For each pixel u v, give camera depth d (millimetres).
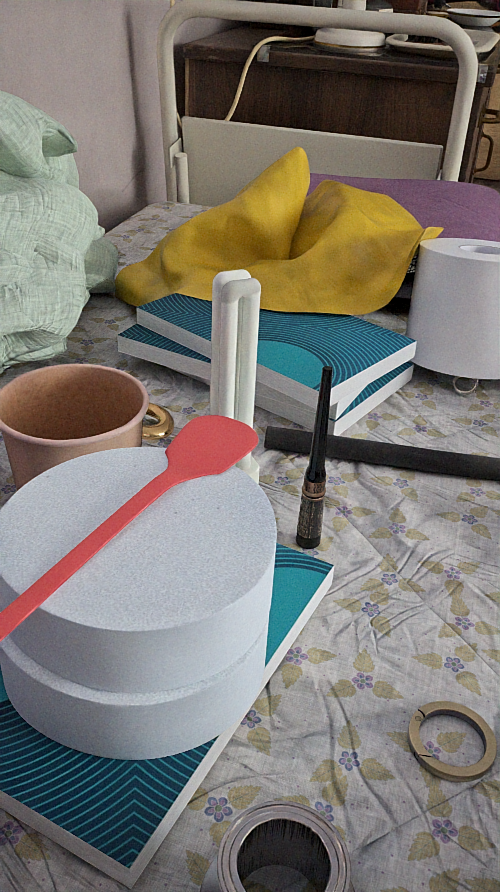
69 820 320
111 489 381
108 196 1059
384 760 370
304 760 368
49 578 326
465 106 948
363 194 780
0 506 514
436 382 682
